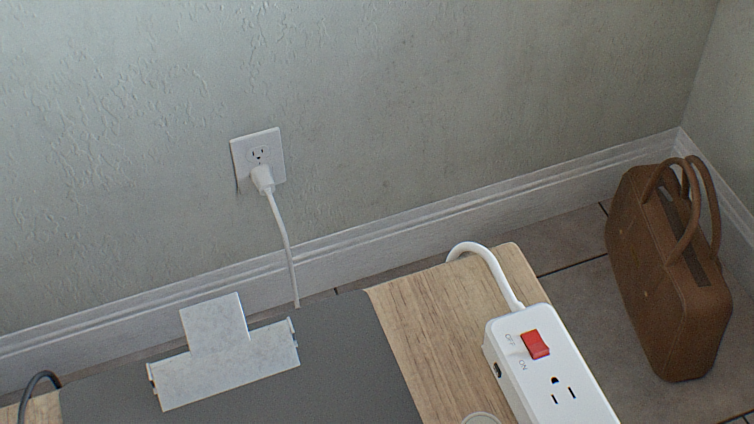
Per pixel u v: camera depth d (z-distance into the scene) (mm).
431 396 660
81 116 1165
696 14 1468
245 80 1222
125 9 1080
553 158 1598
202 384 656
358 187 1461
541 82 1445
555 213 1696
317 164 1388
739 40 1443
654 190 1475
